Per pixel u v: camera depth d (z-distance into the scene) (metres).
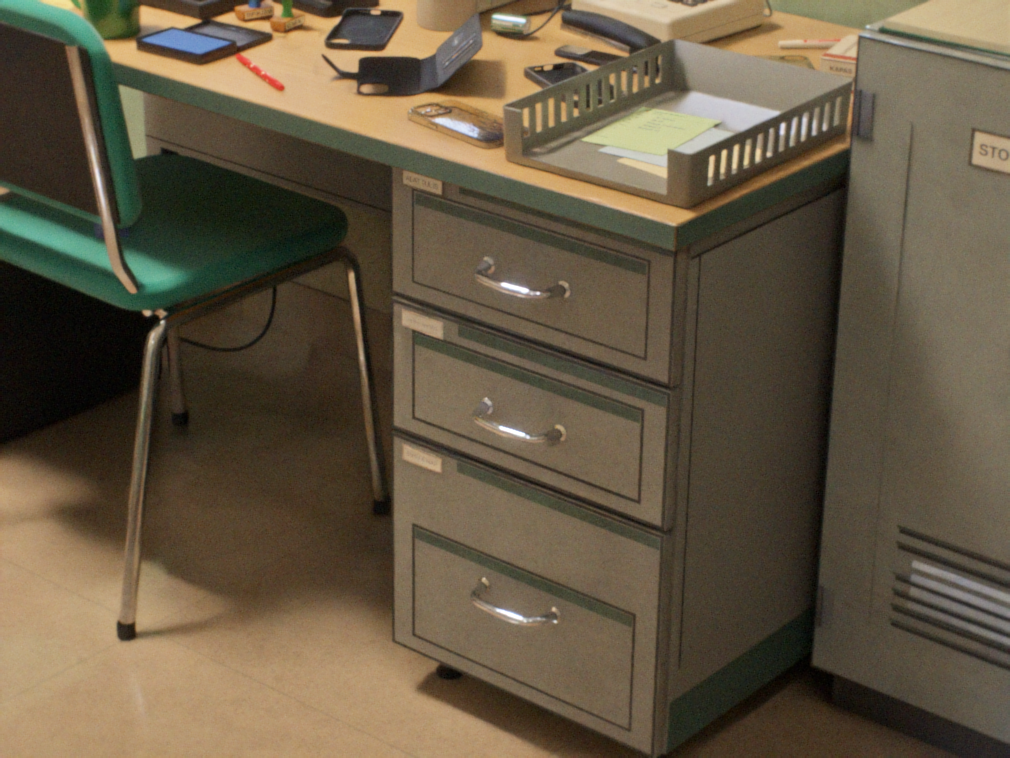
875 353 2.862
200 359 4.104
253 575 3.436
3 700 3.131
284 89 3.001
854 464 2.932
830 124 2.843
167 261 3.248
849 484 2.946
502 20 3.204
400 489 3.054
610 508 2.834
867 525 2.948
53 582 3.410
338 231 3.394
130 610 3.261
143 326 3.957
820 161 2.797
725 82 2.967
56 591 3.387
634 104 2.954
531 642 2.989
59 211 3.410
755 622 3.014
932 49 2.688
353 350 4.108
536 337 2.825
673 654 2.879
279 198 3.470
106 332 3.894
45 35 3.025
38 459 3.756
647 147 2.803
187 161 3.606
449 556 3.035
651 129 2.864
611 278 2.724
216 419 3.894
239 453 3.785
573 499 2.872
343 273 4.076
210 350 4.138
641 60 2.950
